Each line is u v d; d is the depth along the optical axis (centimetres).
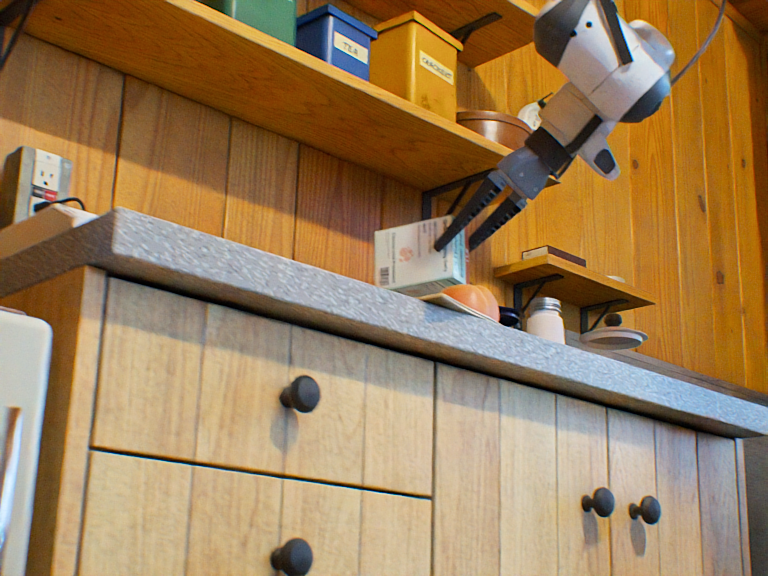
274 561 98.0
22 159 142.0
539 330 146.2
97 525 87.4
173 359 95.1
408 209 197.5
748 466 254.8
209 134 169.9
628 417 140.0
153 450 92.1
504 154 184.7
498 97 222.1
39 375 84.0
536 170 150.0
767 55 308.7
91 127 155.7
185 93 166.3
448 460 116.1
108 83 159.0
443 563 112.7
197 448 95.1
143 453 91.5
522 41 207.0
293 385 100.2
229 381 98.7
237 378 99.4
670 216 259.2
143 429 91.8
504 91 224.5
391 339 111.4
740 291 276.1
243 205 171.8
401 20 180.3
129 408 91.3
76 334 89.7
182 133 166.4
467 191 199.5
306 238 179.6
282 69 158.4
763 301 282.7
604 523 132.4
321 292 102.8
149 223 91.2
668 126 266.4
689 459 147.8
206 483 95.1
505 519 120.5
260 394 100.8
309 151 183.7
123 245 89.1
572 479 129.8
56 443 88.1
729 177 282.8
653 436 143.0
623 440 138.3
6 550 79.6
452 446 116.9
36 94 150.7
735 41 299.8
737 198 283.6
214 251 95.3
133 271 92.7
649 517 133.9
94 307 90.8
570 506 128.6
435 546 112.5
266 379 101.6
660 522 140.5
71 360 89.4
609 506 128.3
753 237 285.6
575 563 127.3
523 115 223.4
